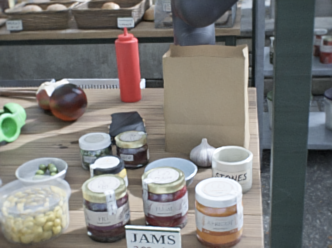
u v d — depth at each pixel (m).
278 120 0.592
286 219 0.642
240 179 0.874
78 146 1.105
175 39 1.180
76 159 1.047
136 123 1.143
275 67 0.569
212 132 1.023
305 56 0.559
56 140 1.140
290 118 0.589
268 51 2.872
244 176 0.875
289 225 0.645
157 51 3.842
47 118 1.266
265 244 2.177
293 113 0.586
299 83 0.571
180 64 0.982
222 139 1.024
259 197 0.875
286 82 0.573
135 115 1.183
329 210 2.391
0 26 2.618
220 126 1.015
